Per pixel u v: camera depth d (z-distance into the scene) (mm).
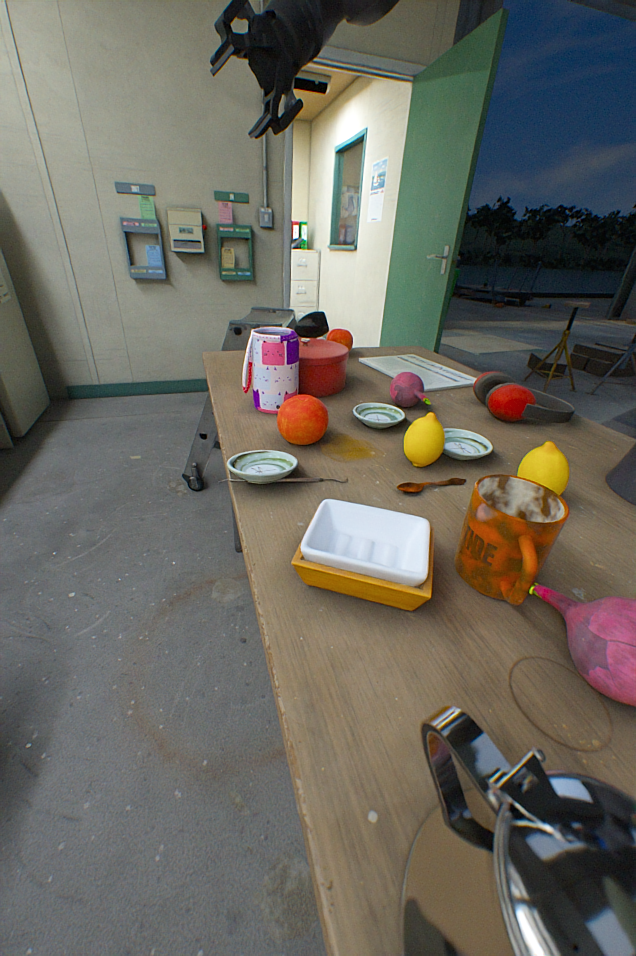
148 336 2690
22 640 1085
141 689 979
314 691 275
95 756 849
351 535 396
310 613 335
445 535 437
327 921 183
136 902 668
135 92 2090
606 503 508
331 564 337
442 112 2170
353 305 4020
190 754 859
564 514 320
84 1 1893
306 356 782
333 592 357
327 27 557
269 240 2621
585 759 245
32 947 618
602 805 152
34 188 2155
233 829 753
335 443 633
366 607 344
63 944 624
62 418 2439
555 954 120
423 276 2500
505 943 133
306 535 354
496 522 323
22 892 673
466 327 6271
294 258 4707
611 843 139
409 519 383
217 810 776
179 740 882
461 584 372
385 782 229
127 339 2660
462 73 1995
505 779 158
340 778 230
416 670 293
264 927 649
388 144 3046
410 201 2564
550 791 155
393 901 188
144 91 2098
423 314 2544
